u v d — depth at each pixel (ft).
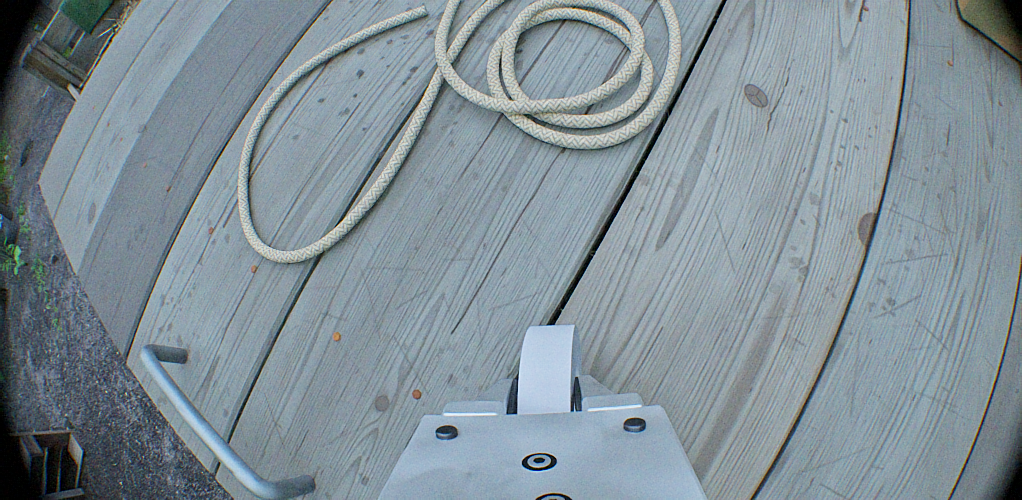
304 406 0.863
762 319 0.753
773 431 0.702
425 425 0.425
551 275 0.838
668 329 0.781
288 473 0.834
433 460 0.362
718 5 0.924
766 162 0.816
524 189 0.886
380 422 0.828
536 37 0.969
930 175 0.736
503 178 0.899
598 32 0.945
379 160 0.985
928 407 0.635
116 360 4.844
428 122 0.962
